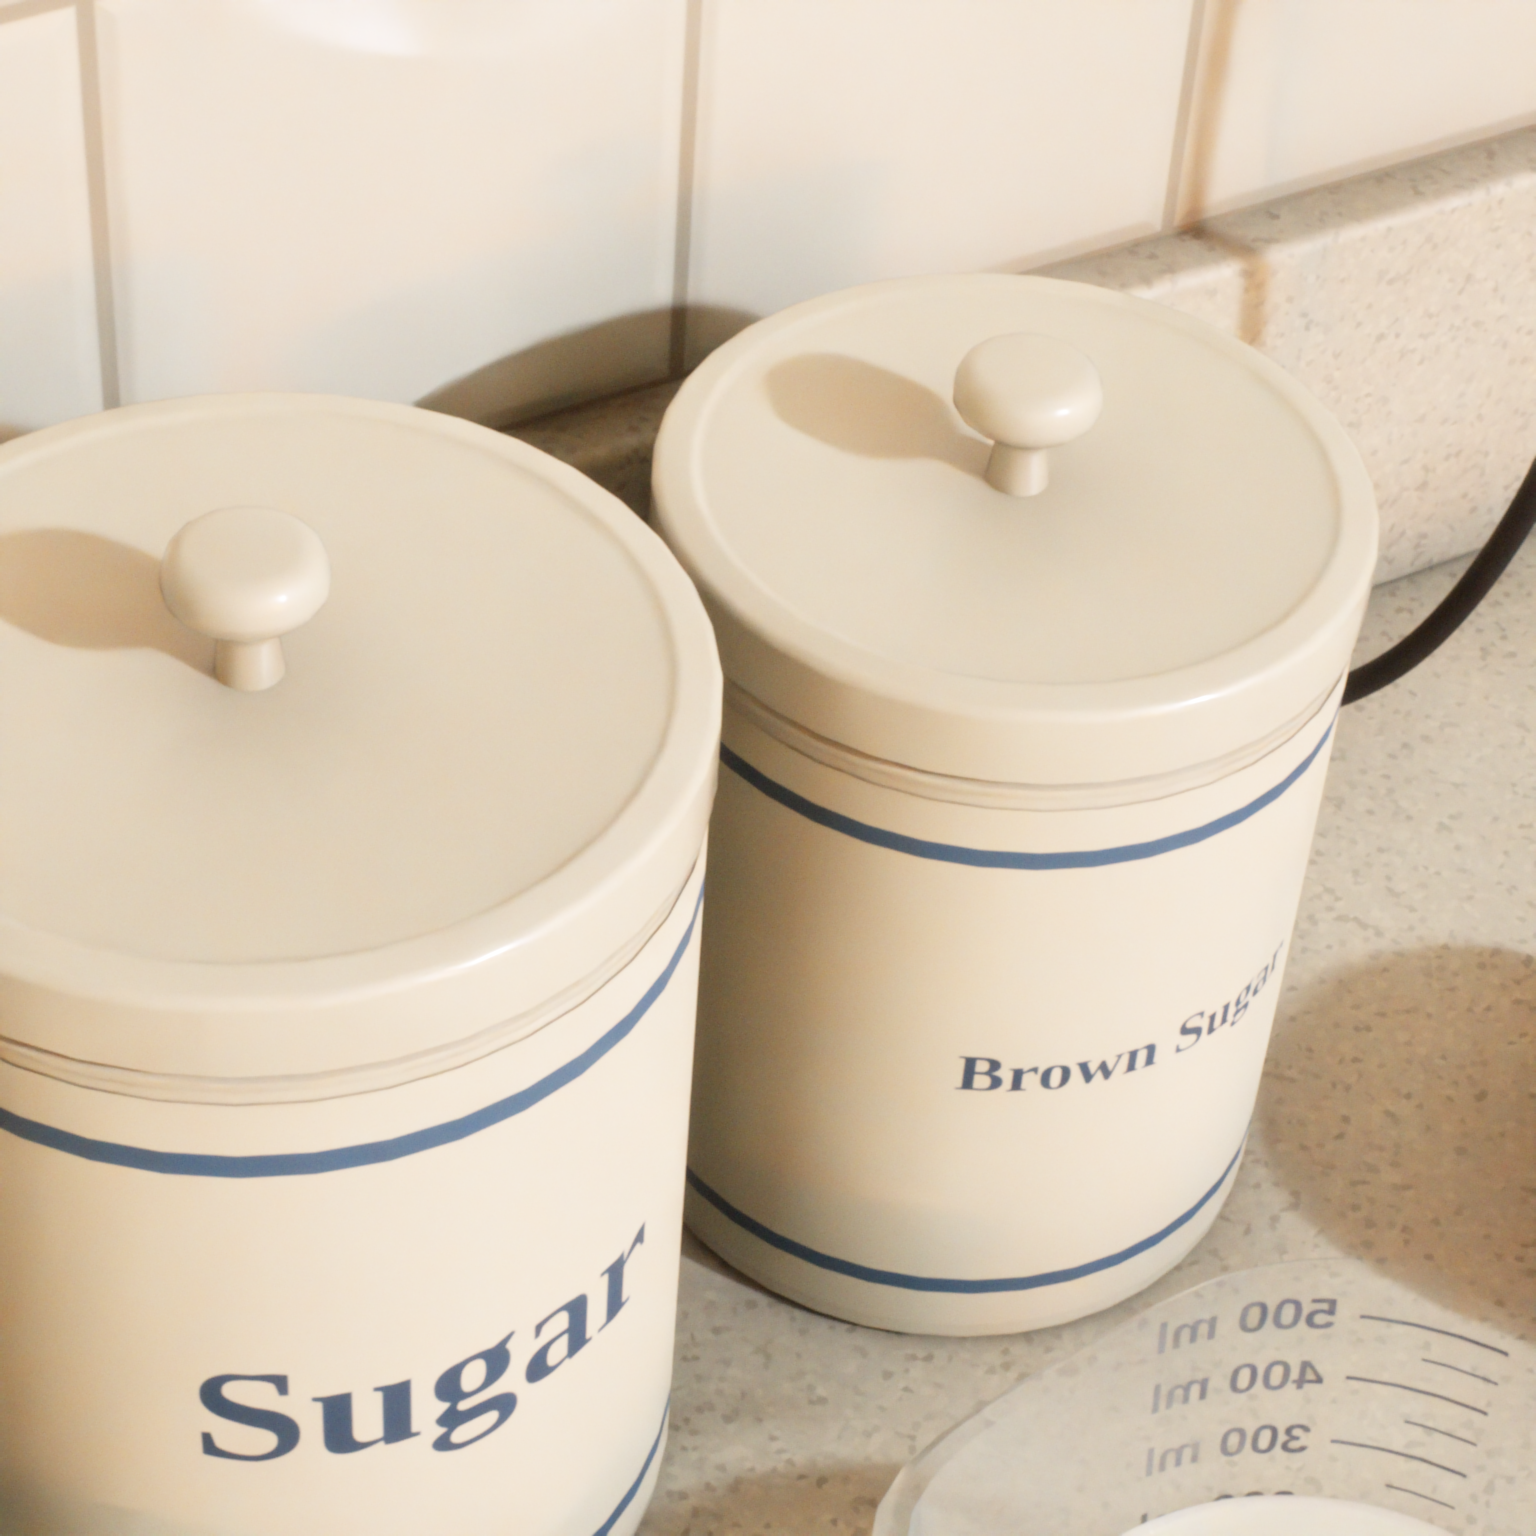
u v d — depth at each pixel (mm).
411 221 622
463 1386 536
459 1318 525
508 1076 497
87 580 530
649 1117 535
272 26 583
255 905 483
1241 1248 661
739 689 568
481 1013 484
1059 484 583
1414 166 733
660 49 624
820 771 565
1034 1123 605
